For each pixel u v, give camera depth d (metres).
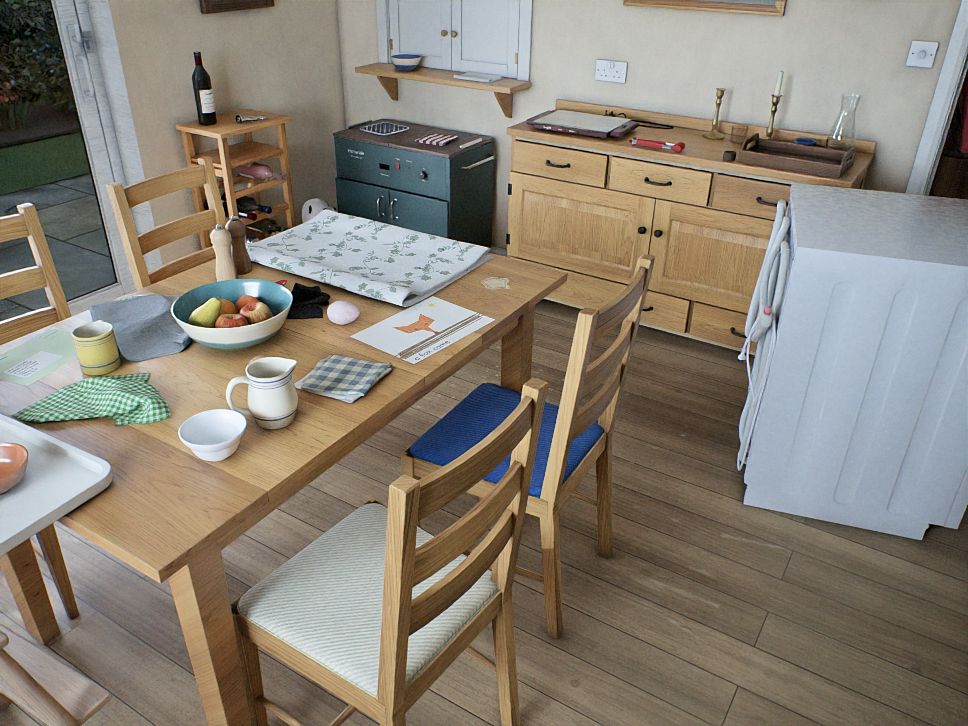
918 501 2.330
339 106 4.367
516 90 3.635
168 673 1.940
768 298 2.581
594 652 2.010
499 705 1.872
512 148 3.421
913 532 2.383
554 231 3.458
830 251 2.071
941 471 2.264
